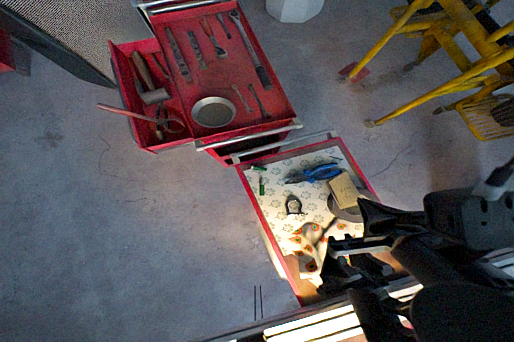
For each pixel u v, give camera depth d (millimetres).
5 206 1266
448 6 743
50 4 940
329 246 184
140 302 1133
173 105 718
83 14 1058
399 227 188
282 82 1486
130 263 1183
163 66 759
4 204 1269
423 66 1519
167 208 1261
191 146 1363
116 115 1421
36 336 1093
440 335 86
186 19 695
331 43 1573
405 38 1584
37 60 1538
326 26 1614
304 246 467
